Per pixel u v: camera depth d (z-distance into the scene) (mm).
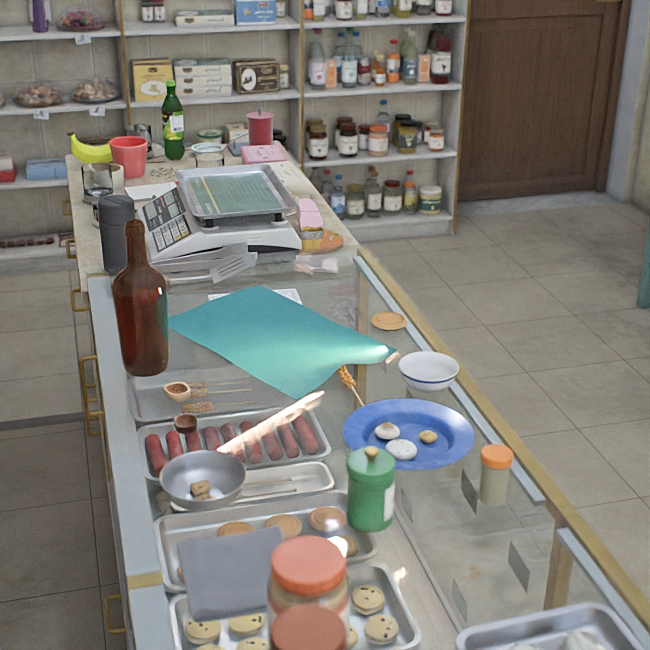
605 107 5373
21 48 4311
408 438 1548
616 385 3654
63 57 4370
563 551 1421
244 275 2126
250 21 4298
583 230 5044
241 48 4547
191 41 4478
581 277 4522
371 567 1653
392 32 4690
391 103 4841
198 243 2202
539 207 5342
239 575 1259
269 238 2239
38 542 2842
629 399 3566
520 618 1167
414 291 4377
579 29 5150
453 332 4027
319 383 1689
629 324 4100
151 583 1293
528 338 3984
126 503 1414
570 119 5361
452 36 4678
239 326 1881
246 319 1908
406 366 1709
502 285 4439
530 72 5185
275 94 4456
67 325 4064
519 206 5354
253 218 2292
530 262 4673
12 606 2610
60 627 2543
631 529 2909
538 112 5295
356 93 4533
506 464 1365
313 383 1693
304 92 4492
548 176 5484
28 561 2769
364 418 1569
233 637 1543
